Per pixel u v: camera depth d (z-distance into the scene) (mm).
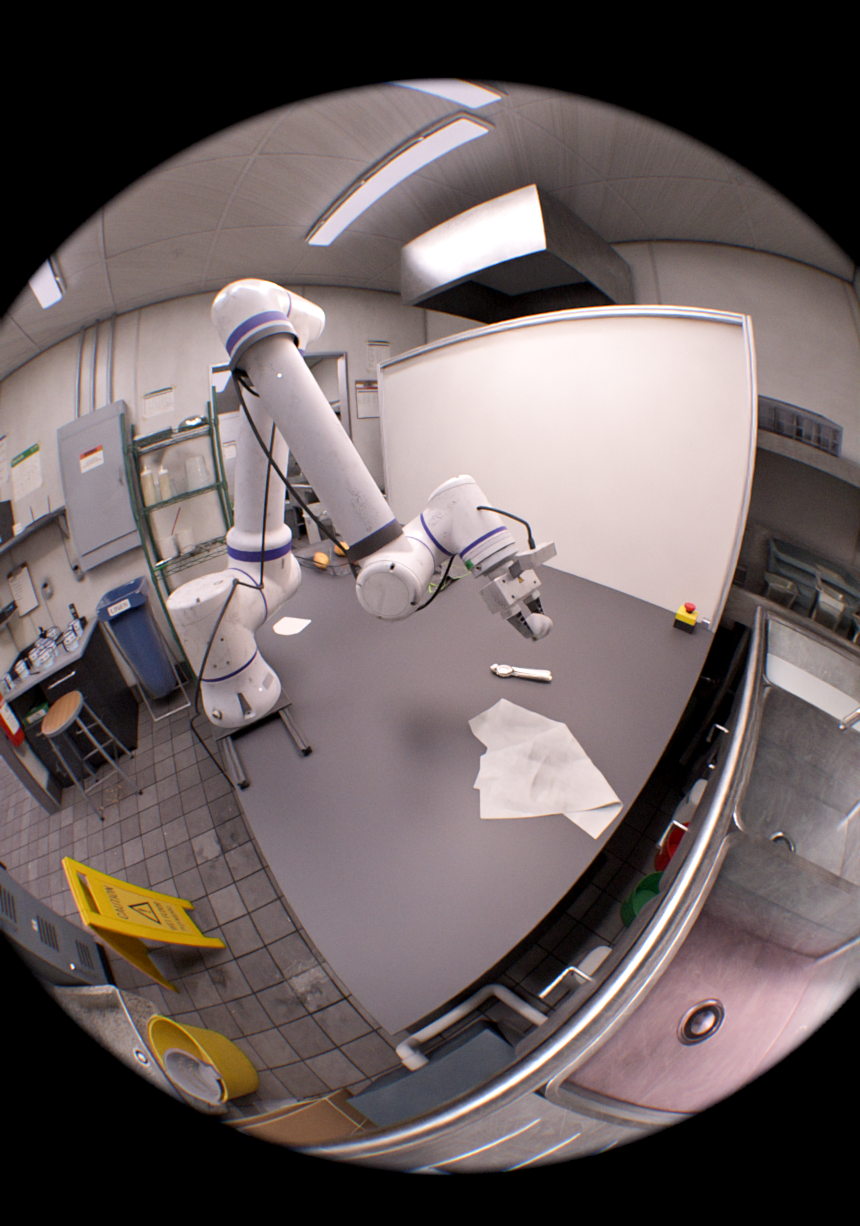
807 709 457
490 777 544
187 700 1819
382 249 1179
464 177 508
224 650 568
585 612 1041
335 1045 425
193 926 647
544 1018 505
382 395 1709
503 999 591
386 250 1199
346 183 469
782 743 521
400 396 1626
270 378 360
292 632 995
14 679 773
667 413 774
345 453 435
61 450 810
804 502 937
